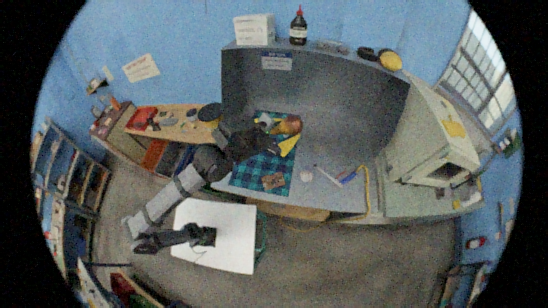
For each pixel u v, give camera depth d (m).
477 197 0.285
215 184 0.615
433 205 0.486
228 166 0.291
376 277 0.926
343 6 0.311
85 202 0.843
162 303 0.684
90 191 0.954
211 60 0.642
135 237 0.172
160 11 0.314
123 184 1.404
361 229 1.224
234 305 0.845
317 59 0.558
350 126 0.786
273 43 0.447
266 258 1.123
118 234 1.014
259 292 0.941
